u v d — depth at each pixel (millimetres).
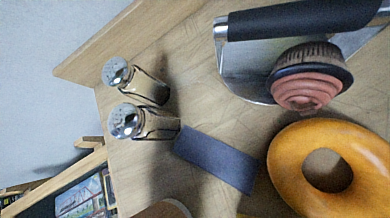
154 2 197
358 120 136
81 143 387
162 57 243
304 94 113
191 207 169
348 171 130
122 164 218
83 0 173
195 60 218
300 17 106
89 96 324
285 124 156
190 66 218
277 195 144
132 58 265
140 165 207
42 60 211
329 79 105
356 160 114
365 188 108
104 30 202
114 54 240
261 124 164
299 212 116
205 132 185
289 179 119
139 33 227
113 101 258
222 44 208
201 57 215
